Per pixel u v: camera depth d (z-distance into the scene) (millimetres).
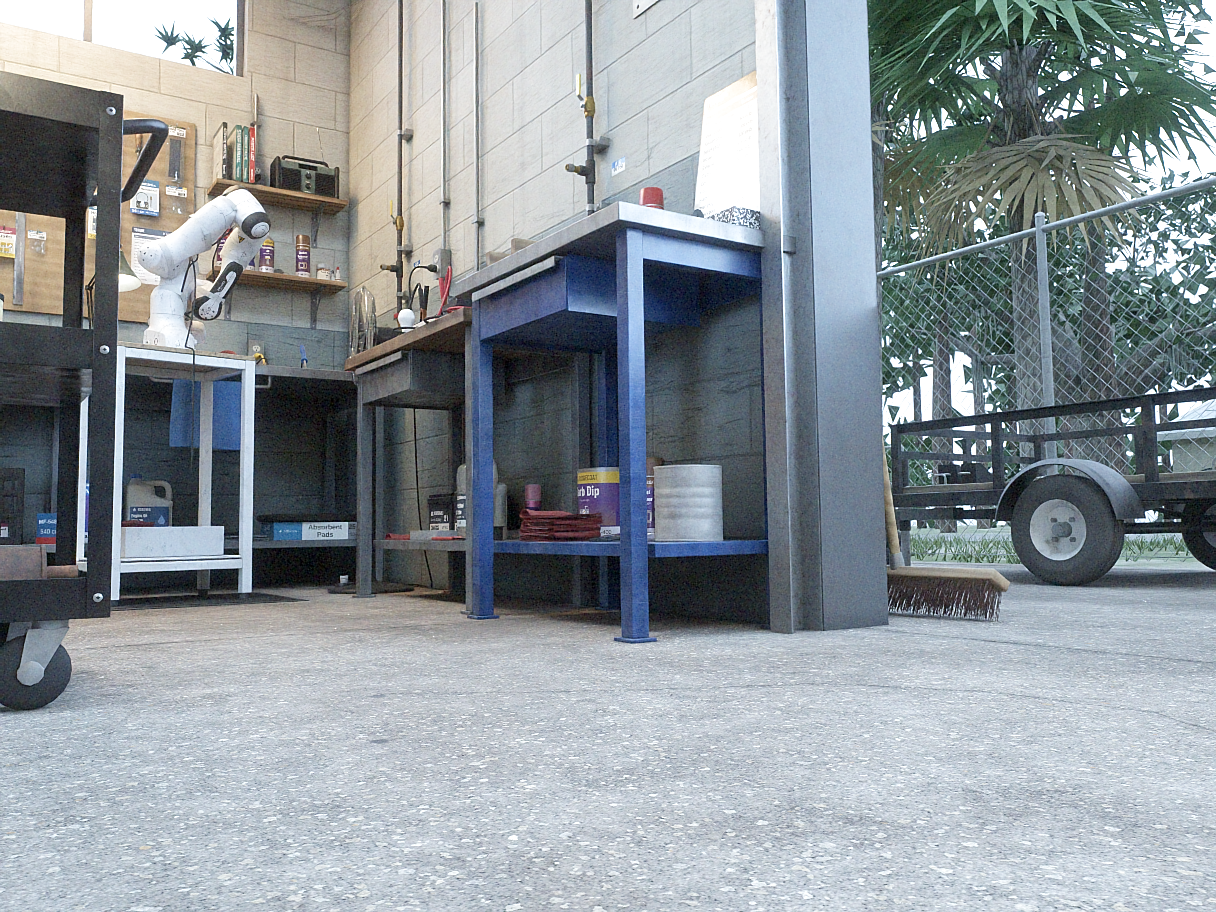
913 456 4587
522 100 3485
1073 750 1017
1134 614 2497
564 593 3142
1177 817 782
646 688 1445
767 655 1797
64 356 1348
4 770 991
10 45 4240
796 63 2334
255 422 4686
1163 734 1087
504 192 3578
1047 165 8300
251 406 3515
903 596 2576
